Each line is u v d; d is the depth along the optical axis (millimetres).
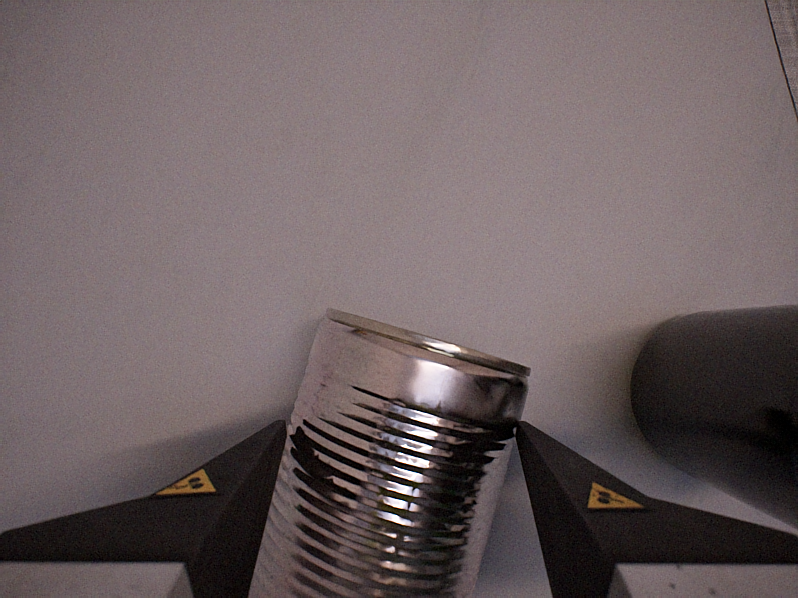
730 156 196
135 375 190
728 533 81
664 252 194
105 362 191
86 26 200
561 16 200
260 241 194
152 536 80
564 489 96
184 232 194
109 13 200
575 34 200
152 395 190
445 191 195
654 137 197
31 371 190
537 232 194
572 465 107
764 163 196
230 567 92
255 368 191
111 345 191
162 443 189
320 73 199
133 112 197
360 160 196
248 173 196
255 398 190
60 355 191
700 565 73
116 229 194
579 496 93
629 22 200
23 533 80
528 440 122
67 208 195
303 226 194
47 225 194
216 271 193
